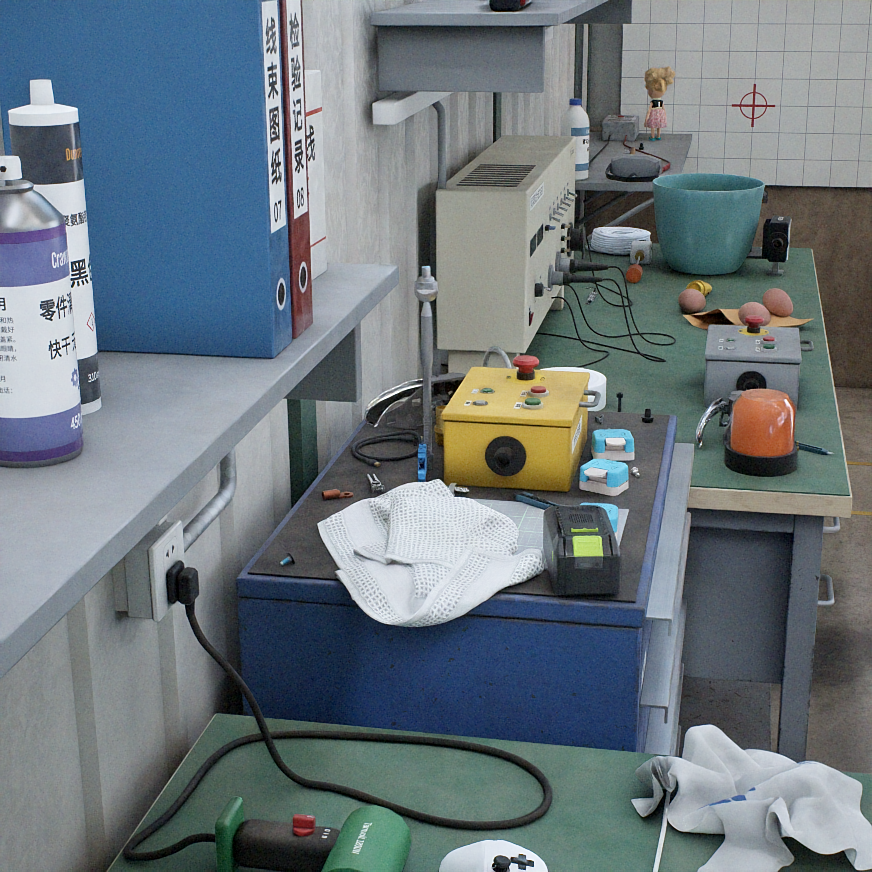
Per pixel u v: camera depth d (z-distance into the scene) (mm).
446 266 3016
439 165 2970
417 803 1669
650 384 3183
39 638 802
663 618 1842
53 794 1509
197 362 1244
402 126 2868
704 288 3886
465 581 1847
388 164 2707
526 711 1865
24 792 1445
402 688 1889
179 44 1184
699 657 2799
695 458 2740
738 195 4045
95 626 1551
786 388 2987
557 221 3297
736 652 2782
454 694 1877
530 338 3099
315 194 1517
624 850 1581
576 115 4726
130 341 1270
